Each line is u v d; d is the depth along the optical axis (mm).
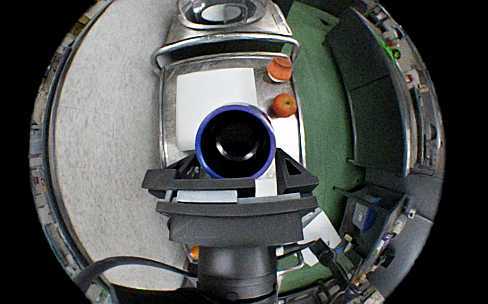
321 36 1124
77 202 90
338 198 1309
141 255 222
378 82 559
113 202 195
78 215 82
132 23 155
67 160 81
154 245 299
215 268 53
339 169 1277
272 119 373
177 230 65
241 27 342
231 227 65
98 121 165
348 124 1236
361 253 870
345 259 1459
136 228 249
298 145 380
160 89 345
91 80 115
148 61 323
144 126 356
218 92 329
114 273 98
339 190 1167
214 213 68
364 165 952
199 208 70
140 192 309
